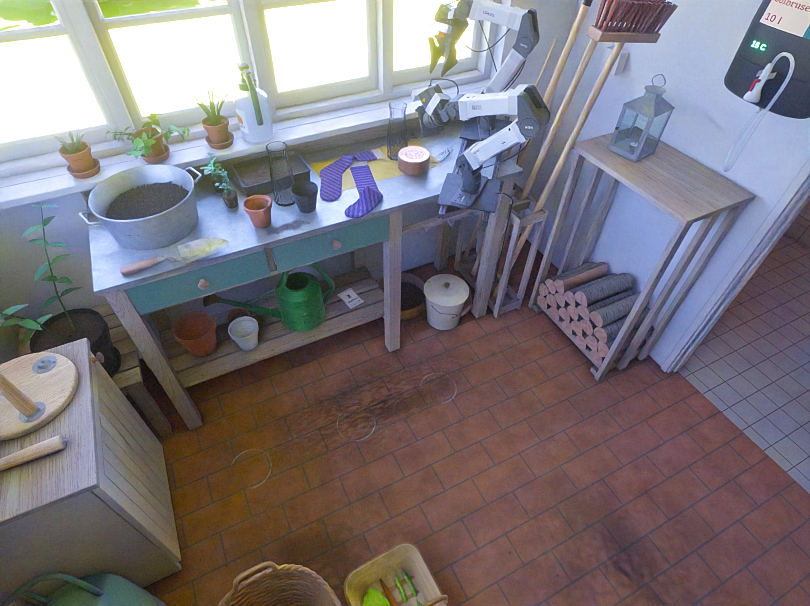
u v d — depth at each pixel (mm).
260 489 1814
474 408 2066
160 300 1477
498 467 1886
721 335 2368
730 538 1716
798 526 1747
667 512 1776
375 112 1896
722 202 1559
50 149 1597
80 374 1305
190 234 1520
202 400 2076
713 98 1636
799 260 2764
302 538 1697
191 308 2162
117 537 1312
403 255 2569
